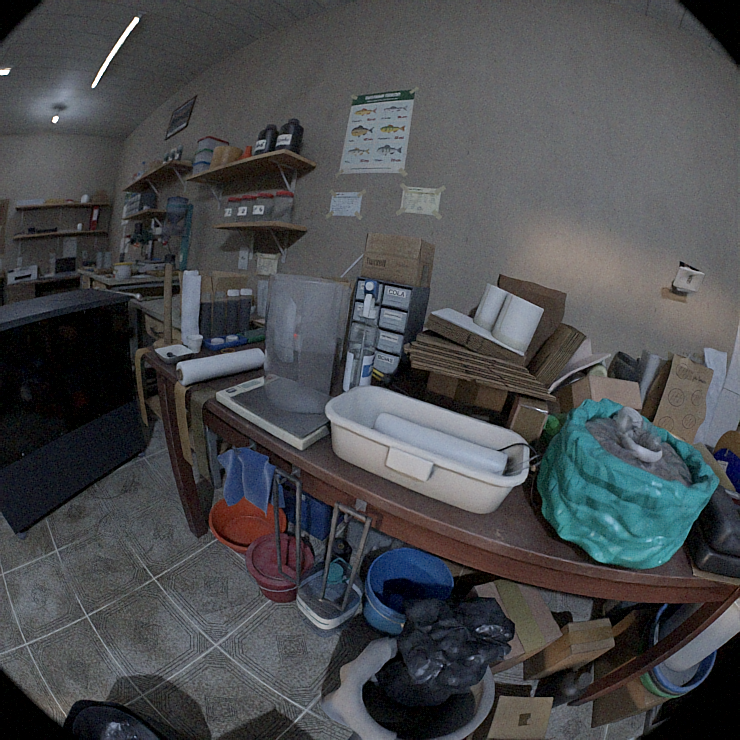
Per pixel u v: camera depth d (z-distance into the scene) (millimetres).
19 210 1534
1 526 394
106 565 601
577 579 273
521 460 353
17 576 287
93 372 897
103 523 763
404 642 394
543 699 267
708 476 159
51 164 1681
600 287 746
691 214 473
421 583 789
